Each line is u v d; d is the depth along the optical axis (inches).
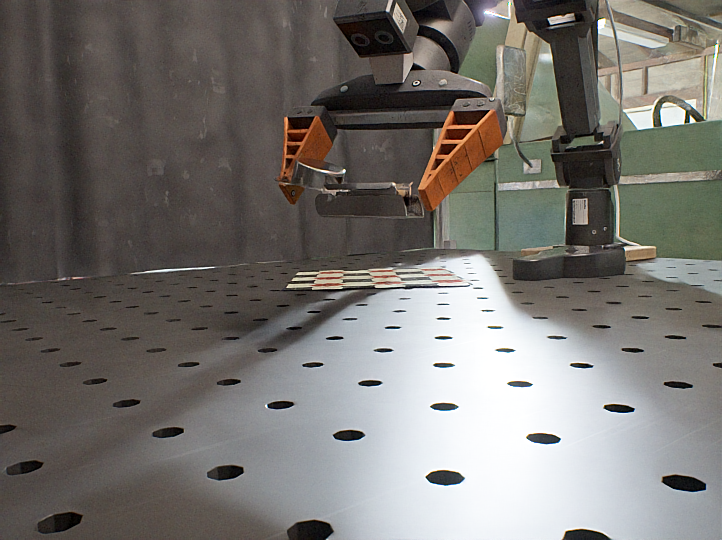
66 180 34.89
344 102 18.42
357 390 11.84
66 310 22.93
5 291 29.40
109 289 29.06
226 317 20.46
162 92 37.60
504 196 77.24
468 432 9.49
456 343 15.66
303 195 43.60
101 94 34.96
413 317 19.51
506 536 6.49
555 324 17.76
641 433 9.26
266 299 24.37
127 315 21.41
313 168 16.32
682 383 11.82
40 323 20.28
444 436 9.36
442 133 15.87
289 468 8.35
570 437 9.18
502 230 77.92
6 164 32.62
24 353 15.87
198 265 39.19
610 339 15.63
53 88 34.29
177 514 7.16
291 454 8.83
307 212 44.19
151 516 7.13
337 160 44.70
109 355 15.38
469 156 15.76
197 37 38.32
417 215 15.29
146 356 15.16
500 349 15.02
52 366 14.41
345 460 8.56
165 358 14.89
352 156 46.66
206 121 38.87
